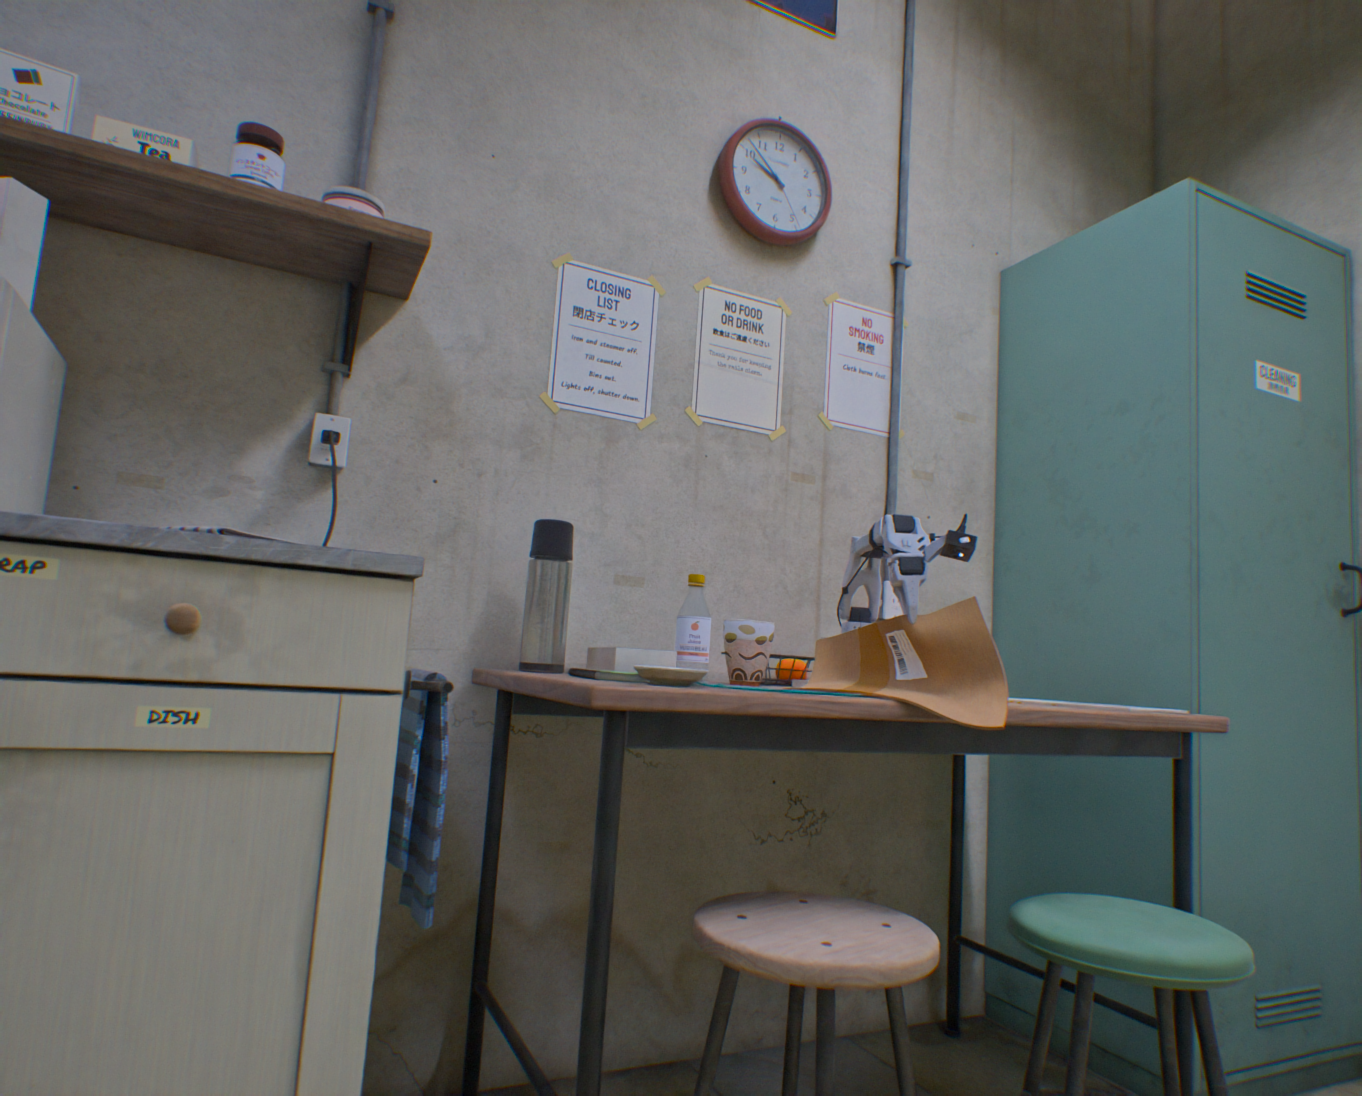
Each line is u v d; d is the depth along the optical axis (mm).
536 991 1535
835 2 2018
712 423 1788
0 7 1304
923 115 2119
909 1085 1051
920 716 1163
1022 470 2048
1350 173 2023
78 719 906
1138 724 1349
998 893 1969
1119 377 1837
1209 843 1605
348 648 1027
